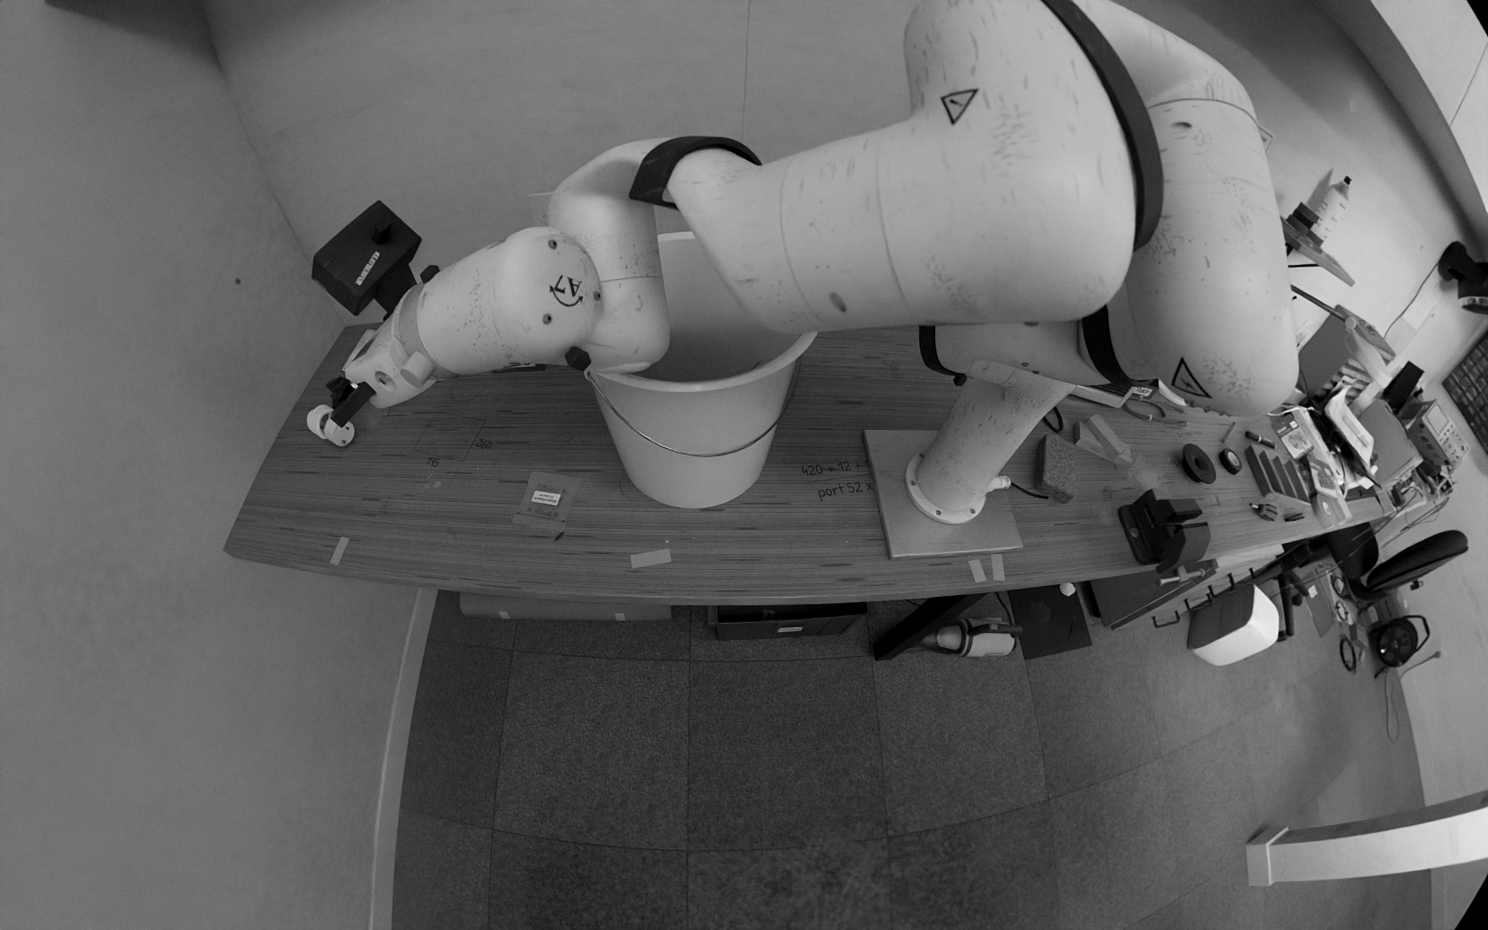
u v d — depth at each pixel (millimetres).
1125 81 96
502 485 643
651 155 209
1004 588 584
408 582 561
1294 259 613
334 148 554
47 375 218
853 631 1262
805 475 666
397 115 538
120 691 291
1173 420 767
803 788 1013
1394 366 774
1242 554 781
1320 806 645
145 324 374
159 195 345
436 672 1137
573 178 254
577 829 932
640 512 626
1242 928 503
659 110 590
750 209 180
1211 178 112
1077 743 1024
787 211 168
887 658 1179
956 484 563
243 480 601
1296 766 783
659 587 566
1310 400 789
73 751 183
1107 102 100
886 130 146
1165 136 123
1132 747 988
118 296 317
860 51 510
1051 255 117
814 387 767
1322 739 803
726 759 1058
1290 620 1047
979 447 502
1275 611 889
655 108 587
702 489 583
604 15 468
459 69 501
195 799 359
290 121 491
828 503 640
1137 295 161
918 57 134
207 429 517
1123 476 677
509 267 210
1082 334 281
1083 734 1037
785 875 881
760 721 1117
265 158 528
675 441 490
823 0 454
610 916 804
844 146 156
